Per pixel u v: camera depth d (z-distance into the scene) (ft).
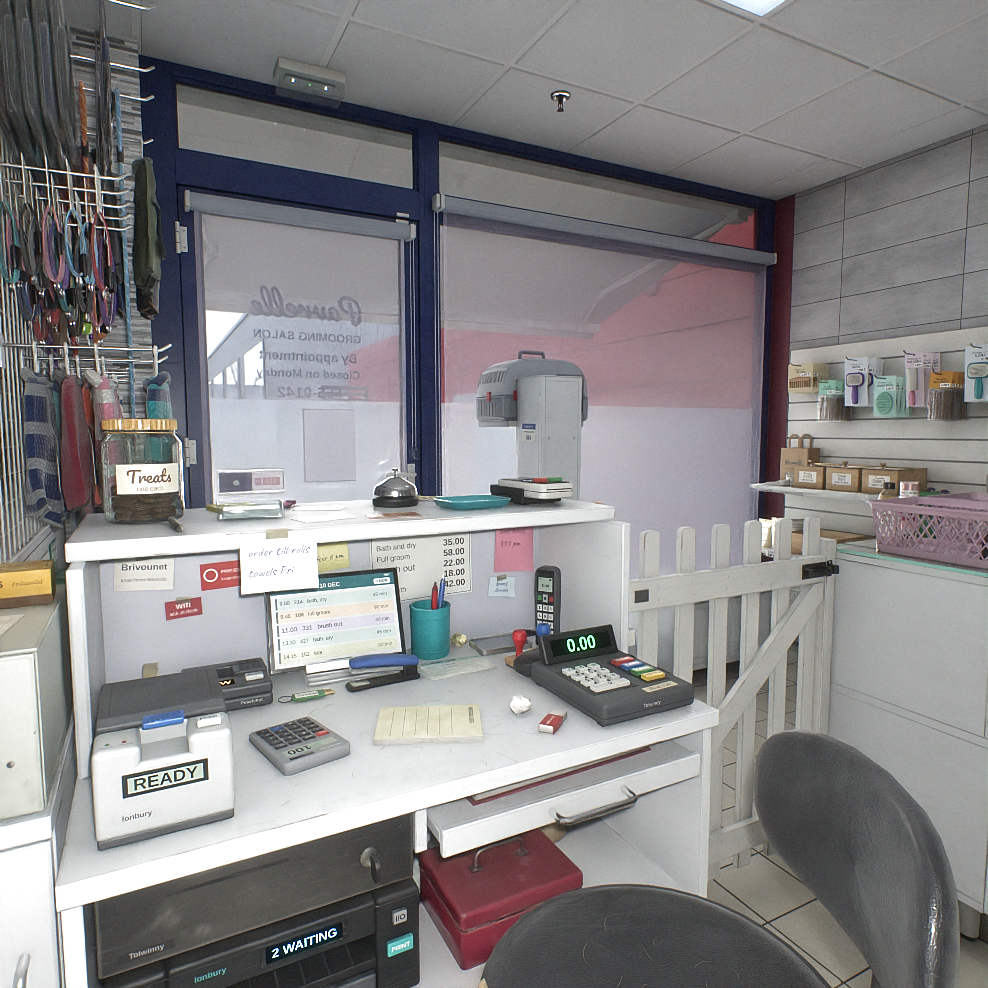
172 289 7.999
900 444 10.670
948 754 5.215
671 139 9.915
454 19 7.015
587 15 6.951
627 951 2.219
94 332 4.765
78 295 4.281
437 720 3.129
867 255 11.092
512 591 4.562
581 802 2.970
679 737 3.476
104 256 5.615
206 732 2.312
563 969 2.149
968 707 5.077
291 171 8.512
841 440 11.572
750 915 5.530
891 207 10.706
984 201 9.531
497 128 9.544
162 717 2.329
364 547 4.064
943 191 10.008
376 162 10.390
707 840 3.395
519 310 16.154
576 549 4.243
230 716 3.240
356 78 8.184
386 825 2.545
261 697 3.331
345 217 8.678
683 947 2.237
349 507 3.951
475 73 8.075
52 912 2.092
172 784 2.260
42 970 2.092
